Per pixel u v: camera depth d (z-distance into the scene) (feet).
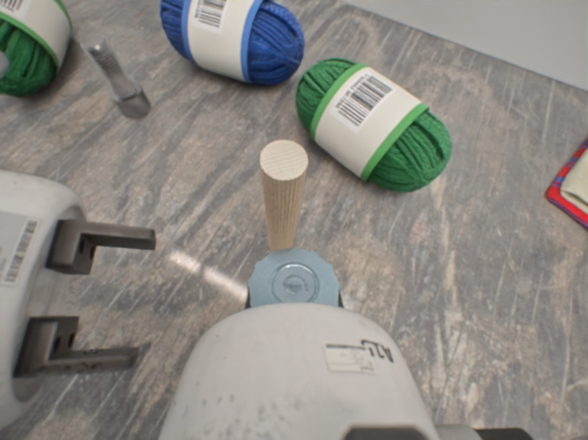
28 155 0.767
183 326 0.620
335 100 0.634
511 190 0.808
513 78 0.993
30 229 0.217
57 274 0.275
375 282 0.682
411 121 0.590
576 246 0.749
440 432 0.223
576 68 0.947
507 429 0.231
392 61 0.993
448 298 0.676
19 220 0.214
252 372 0.204
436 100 0.931
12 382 0.207
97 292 0.638
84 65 0.907
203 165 0.784
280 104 0.887
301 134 0.845
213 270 0.672
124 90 0.761
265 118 0.862
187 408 0.201
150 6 1.039
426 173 0.622
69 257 0.251
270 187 0.362
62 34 0.823
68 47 0.934
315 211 0.748
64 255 0.250
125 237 0.278
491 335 0.648
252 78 0.845
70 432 0.537
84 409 0.552
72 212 0.291
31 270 0.212
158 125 0.830
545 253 0.736
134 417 0.552
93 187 0.740
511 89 0.970
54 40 0.789
